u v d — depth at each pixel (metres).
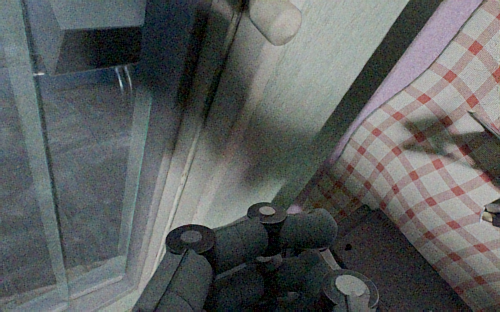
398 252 0.427
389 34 0.440
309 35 0.324
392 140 0.422
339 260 0.391
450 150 0.375
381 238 0.431
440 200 0.400
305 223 0.113
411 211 0.432
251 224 0.107
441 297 0.407
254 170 0.513
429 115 0.380
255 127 0.403
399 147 0.418
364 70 0.482
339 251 0.396
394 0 0.377
